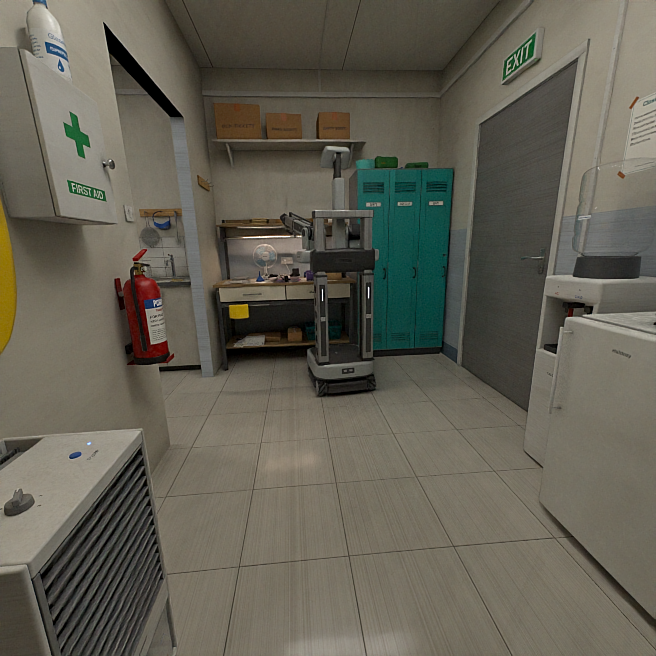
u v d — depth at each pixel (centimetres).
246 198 344.1
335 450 192.1
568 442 127.6
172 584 118.1
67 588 54.0
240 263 358.9
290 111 328.8
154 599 82.3
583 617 105.1
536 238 212.6
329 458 184.9
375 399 254.7
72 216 101.1
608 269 140.2
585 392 119.0
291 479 169.0
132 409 159.1
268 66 315.2
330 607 109.0
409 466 176.6
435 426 214.7
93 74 141.2
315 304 250.0
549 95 198.2
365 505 150.8
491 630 101.9
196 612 108.8
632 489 104.1
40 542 48.9
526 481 163.9
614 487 110.0
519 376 234.7
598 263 142.2
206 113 323.4
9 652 47.6
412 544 130.8
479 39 266.8
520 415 226.1
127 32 173.7
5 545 48.6
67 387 116.0
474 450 189.0
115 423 144.3
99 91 144.9
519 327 232.3
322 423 221.8
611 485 111.0
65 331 116.2
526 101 217.2
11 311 84.5
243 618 106.7
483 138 266.1
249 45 282.7
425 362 332.2
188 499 157.5
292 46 285.4
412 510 147.4
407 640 99.7
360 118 335.4
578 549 127.7
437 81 333.4
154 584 83.0
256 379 300.1
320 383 257.6
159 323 152.9
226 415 236.1
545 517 142.5
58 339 112.7
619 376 106.3
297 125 309.5
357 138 339.4
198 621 106.2
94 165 113.7
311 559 125.9
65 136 100.0
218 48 286.0
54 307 111.6
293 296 312.4
